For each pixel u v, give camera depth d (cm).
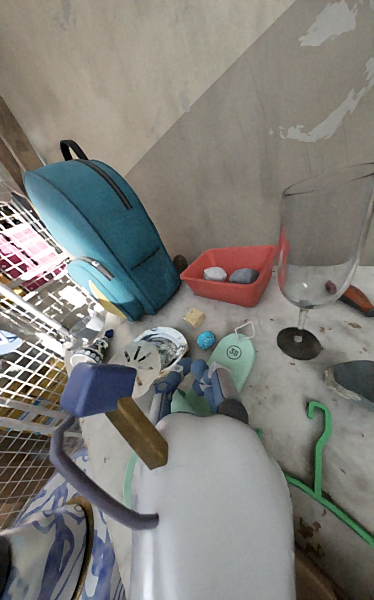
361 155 20.3
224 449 6.1
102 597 20.3
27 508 32.0
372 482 10.5
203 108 26.6
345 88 17.3
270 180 28.9
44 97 45.1
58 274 84.0
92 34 27.2
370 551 8.6
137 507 5.5
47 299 90.9
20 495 60.8
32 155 38.9
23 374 99.7
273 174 27.9
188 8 19.3
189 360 18.8
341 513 9.8
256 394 18.2
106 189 25.3
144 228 31.4
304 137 22.3
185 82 25.3
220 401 8.9
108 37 26.2
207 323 31.1
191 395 19.8
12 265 67.2
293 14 15.7
